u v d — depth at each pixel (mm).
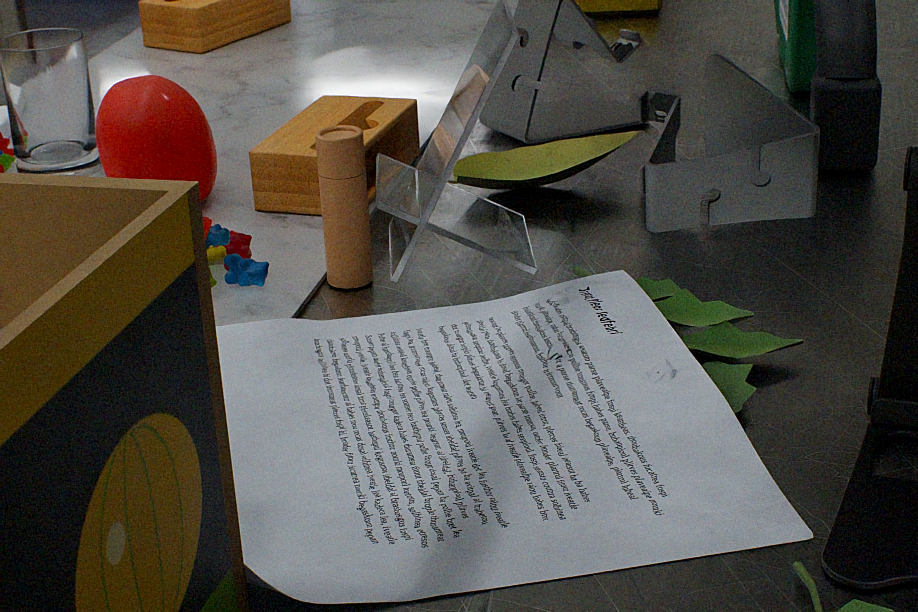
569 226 778
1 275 454
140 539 413
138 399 407
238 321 684
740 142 807
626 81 1002
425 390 622
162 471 423
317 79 1025
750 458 558
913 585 488
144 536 415
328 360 650
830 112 815
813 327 660
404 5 1202
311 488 557
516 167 841
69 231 442
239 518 541
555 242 759
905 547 501
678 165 744
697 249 743
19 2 3413
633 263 731
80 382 376
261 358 648
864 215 774
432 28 1133
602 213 792
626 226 774
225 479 466
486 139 908
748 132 798
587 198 812
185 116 790
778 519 525
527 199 815
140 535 413
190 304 434
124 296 396
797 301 685
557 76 1019
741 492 542
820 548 509
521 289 710
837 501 535
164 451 424
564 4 889
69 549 376
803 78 949
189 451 440
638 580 498
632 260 735
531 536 523
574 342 635
